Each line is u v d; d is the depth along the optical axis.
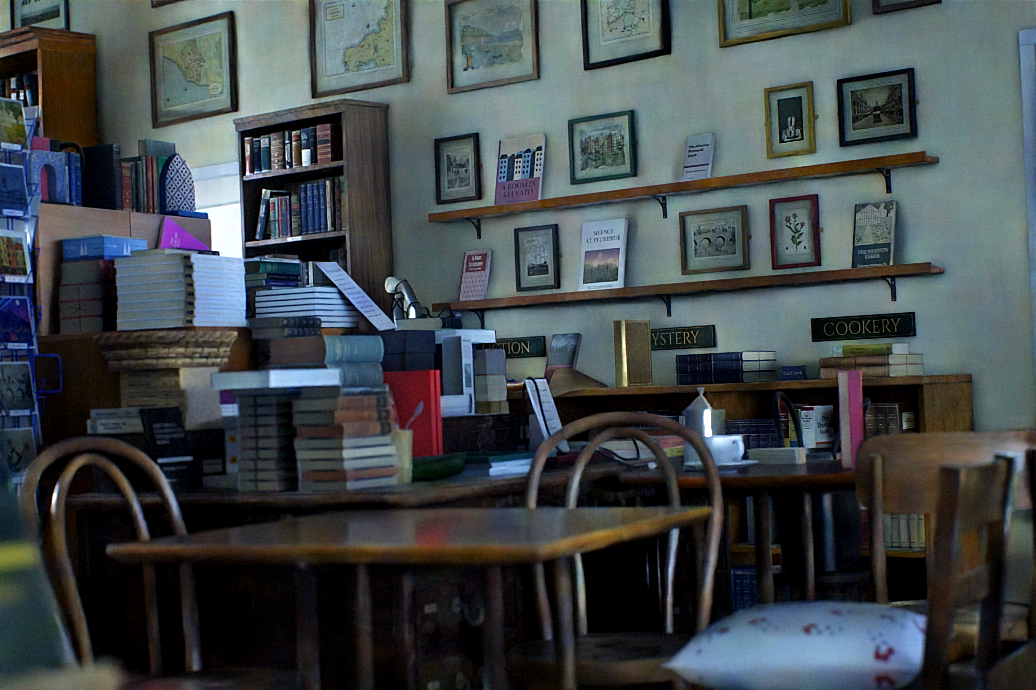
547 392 4.949
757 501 4.151
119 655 4.015
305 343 4.456
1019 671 2.931
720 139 7.104
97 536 4.054
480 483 3.944
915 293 6.568
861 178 6.706
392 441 3.957
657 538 4.771
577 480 3.868
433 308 7.952
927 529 6.141
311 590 3.228
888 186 6.626
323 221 8.183
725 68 7.087
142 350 4.115
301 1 8.620
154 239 5.253
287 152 8.324
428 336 5.087
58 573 4.749
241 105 8.897
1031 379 6.286
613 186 7.440
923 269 6.439
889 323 6.626
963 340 6.449
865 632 2.897
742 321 7.043
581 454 3.878
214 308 4.668
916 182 6.563
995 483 3.022
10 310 4.548
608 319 7.461
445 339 4.976
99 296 4.760
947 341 6.488
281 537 2.997
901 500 3.754
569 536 2.783
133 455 3.562
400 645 3.695
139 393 4.236
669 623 3.774
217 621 3.900
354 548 2.774
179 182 5.435
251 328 4.667
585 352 7.539
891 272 6.520
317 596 3.779
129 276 4.625
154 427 4.062
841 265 6.762
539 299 7.568
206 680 3.423
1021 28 6.302
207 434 4.243
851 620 2.944
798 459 4.498
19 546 1.236
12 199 4.563
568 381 7.194
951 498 2.774
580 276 7.475
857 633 2.896
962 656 6.255
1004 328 6.349
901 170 6.601
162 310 4.585
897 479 3.757
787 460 4.506
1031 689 3.000
